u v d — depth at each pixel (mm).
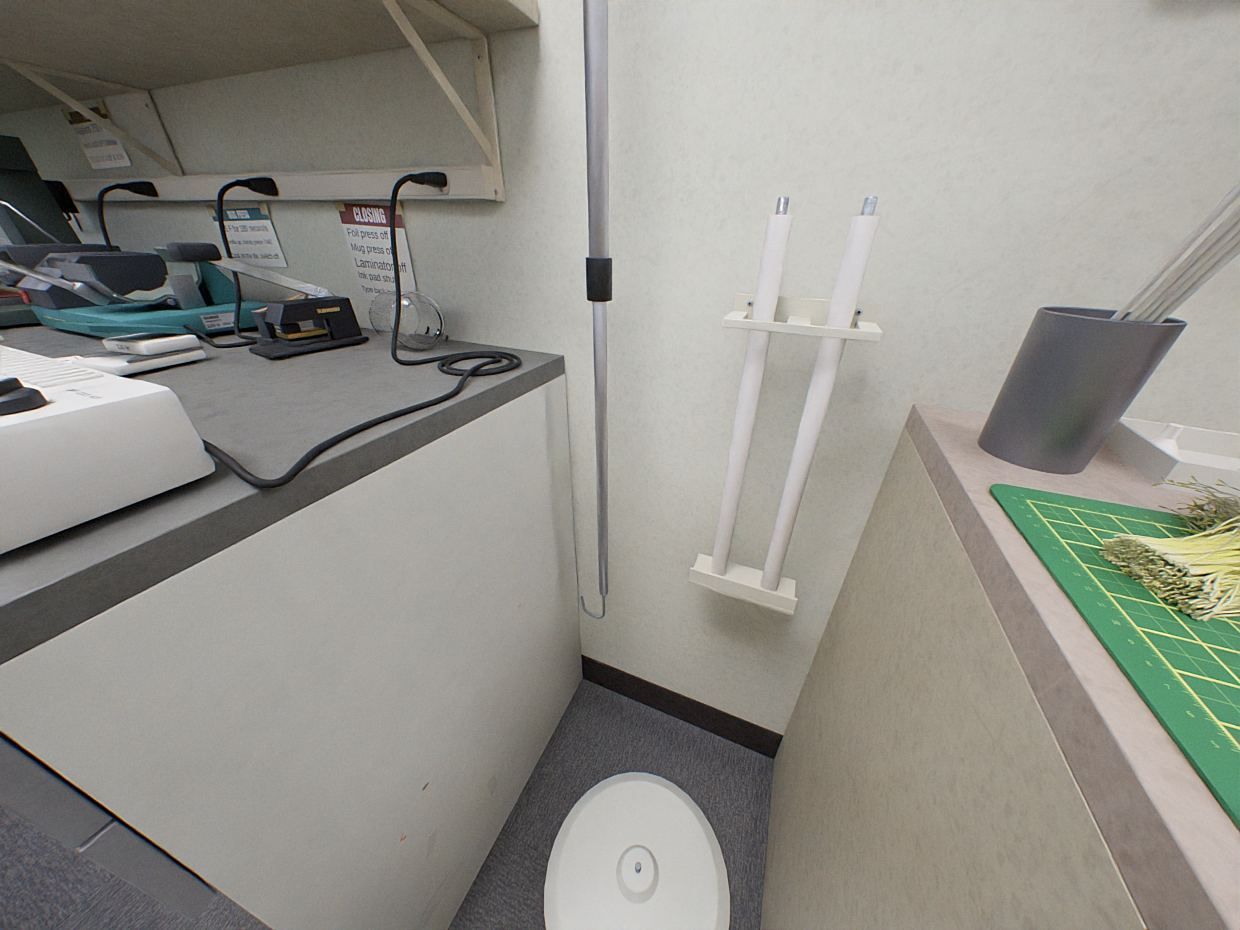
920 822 292
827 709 595
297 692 366
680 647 904
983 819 230
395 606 451
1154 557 232
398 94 589
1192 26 323
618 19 457
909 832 304
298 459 348
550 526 756
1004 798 218
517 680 759
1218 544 236
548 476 710
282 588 336
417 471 441
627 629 948
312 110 653
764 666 831
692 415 640
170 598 271
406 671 487
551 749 958
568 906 713
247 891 361
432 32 509
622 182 529
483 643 628
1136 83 345
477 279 678
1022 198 401
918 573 387
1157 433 407
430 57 458
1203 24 321
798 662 790
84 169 946
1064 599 231
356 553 393
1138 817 151
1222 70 327
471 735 650
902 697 364
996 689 243
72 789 255
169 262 740
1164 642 203
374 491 397
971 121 391
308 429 401
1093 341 313
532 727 867
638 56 465
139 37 546
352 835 461
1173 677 187
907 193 430
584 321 638
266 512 314
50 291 668
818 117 430
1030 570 251
